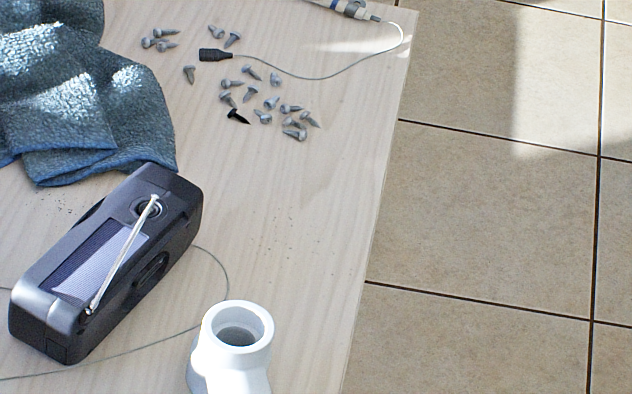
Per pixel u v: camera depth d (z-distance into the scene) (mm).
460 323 1717
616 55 2060
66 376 769
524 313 1740
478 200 1845
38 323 744
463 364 1679
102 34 931
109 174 862
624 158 1931
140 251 759
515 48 2038
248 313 740
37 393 759
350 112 923
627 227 1853
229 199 863
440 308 1727
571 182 1888
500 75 1998
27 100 853
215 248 838
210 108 908
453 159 1884
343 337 811
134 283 781
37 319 742
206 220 850
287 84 931
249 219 855
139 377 775
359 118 921
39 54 870
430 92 1957
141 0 961
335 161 894
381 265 1755
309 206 868
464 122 1930
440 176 1862
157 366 781
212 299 815
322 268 840
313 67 944
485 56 2018
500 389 1664
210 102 911
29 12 897
